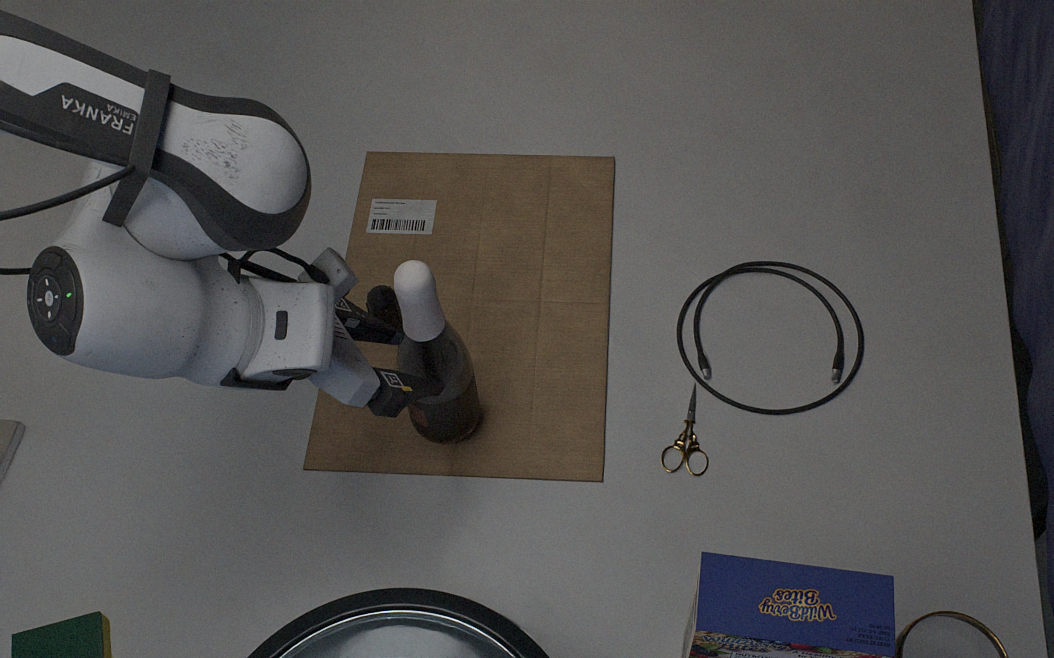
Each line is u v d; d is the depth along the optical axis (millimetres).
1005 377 1103
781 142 1287
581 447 1072
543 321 1155
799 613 776
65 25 1444
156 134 652
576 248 1207
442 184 1264
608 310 1160
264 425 1103
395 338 996
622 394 1108
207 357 771
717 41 1384
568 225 1225
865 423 1080
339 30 1420
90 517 1055
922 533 1016
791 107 1317
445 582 1006
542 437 1080
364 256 1211
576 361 1127
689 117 1314
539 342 1141
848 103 1317
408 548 1026
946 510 1027
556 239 1214
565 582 1002
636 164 1276
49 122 618
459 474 1061
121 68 651
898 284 1170
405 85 1361
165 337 733
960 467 1051
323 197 1265
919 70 1343
